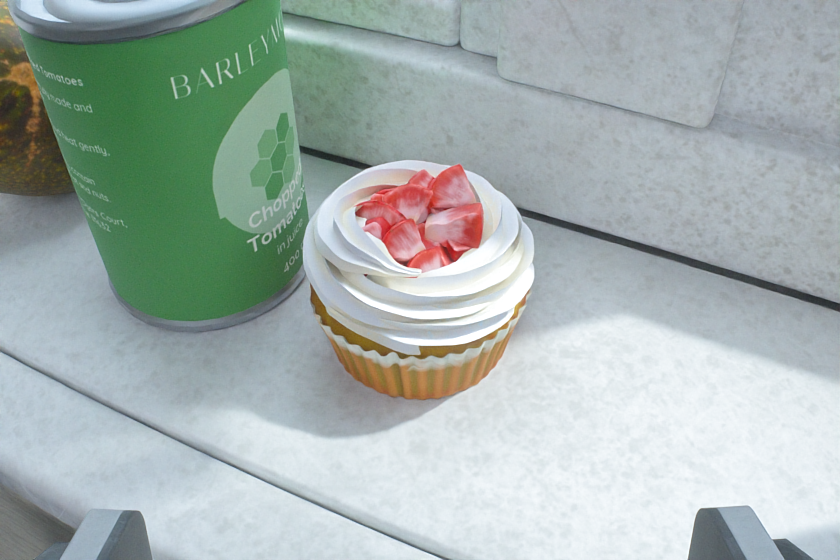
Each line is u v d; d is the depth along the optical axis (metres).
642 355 0.242
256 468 0.215
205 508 0.205
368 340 0.211
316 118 0.300
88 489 0.208
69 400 0.229
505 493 0.209
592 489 0.210
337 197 0.223
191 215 0.215
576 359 0.241
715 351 0.243
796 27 0.214
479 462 0.216
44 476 0.211
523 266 0.217
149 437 0.221
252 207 0.225
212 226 0.220
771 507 0.204
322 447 0.219
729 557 0.099
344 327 0.213
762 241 0.251
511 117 0.262
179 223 0.216
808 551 0.195
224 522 0.202
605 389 0.233
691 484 0.210
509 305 0.210
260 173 0.221
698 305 0.256
